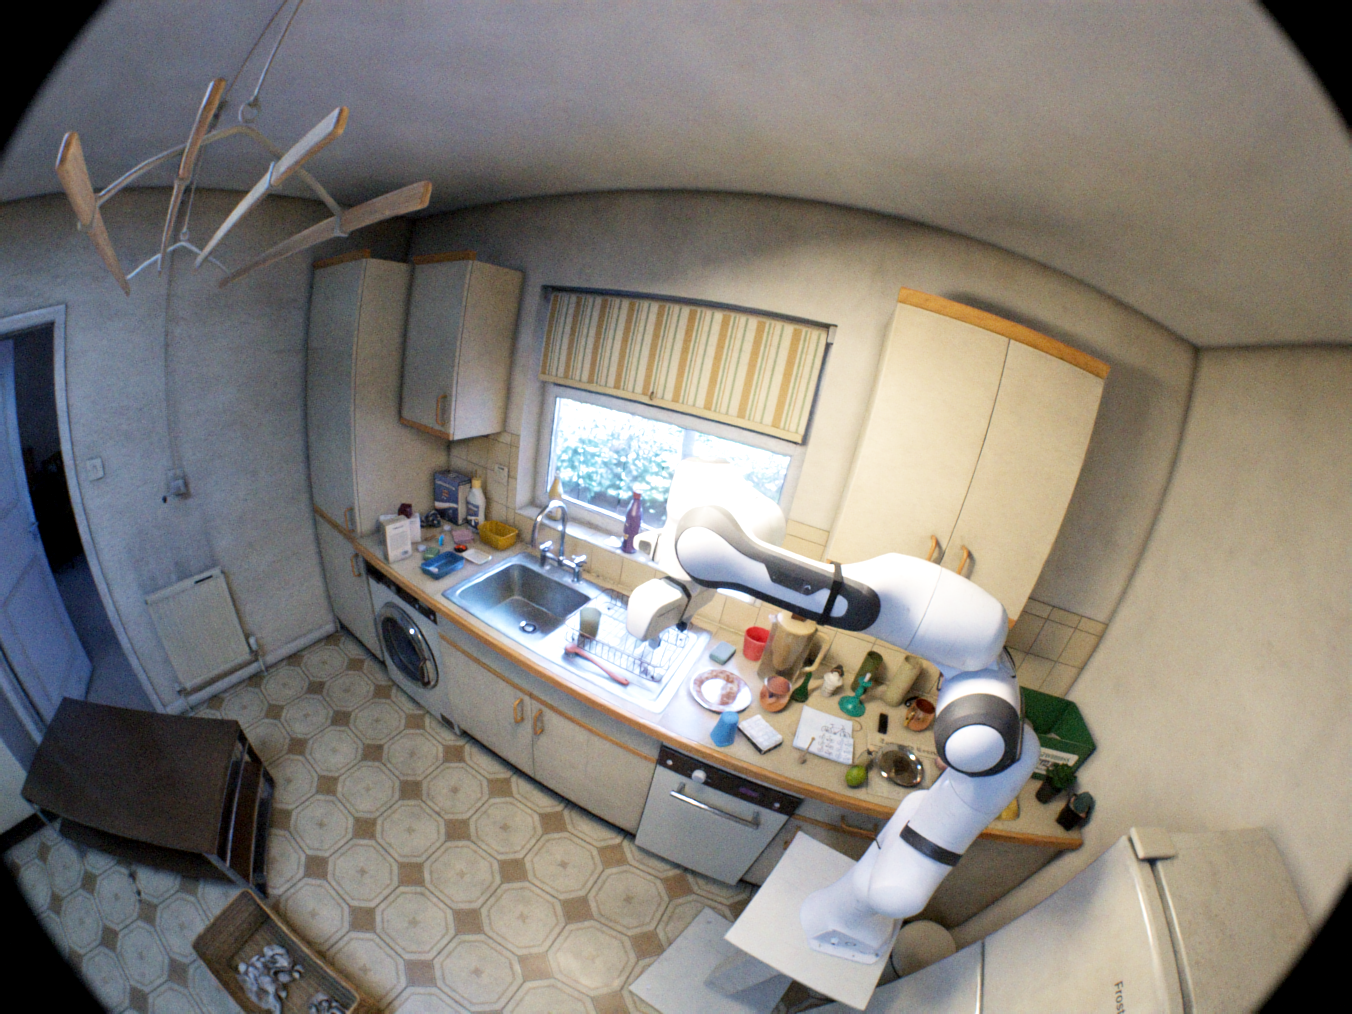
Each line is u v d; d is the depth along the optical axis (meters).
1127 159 0.301
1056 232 0.684
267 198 0.976
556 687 1.214
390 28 0.331
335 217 0.338
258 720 1.290
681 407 1.528
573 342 1.635
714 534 0.478
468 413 1.597
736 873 1.215
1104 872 0.255
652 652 1.429
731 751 1.066
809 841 0.784
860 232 1.109
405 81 0.530
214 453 1.186
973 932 0.838
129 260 0.485
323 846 0.948
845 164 0.831
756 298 1.296
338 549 1.757
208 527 1.212
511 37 0.447
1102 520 0.997
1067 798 0.842
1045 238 0.743
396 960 0.676
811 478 1.382
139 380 0.725
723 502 0.542
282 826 0.916
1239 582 0.452
